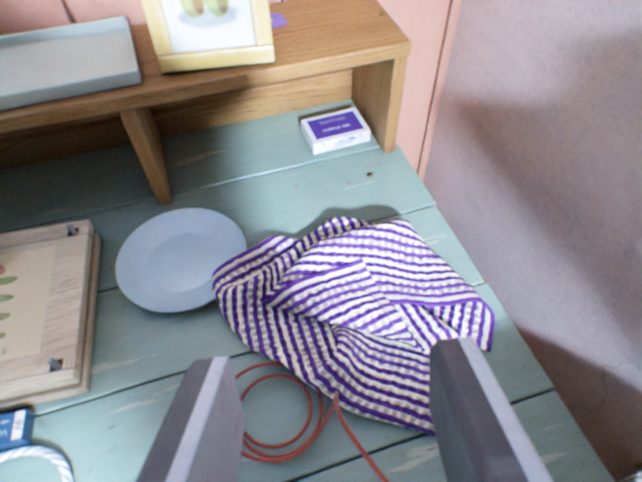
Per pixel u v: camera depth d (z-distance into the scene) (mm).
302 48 500
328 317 450
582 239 556
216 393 88
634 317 512
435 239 538
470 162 752
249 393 431
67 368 409
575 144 529
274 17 539
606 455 617
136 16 552
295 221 558
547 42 531
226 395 95
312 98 682
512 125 627
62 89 442
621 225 496
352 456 397
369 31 520
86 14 534
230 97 640
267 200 579
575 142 528
